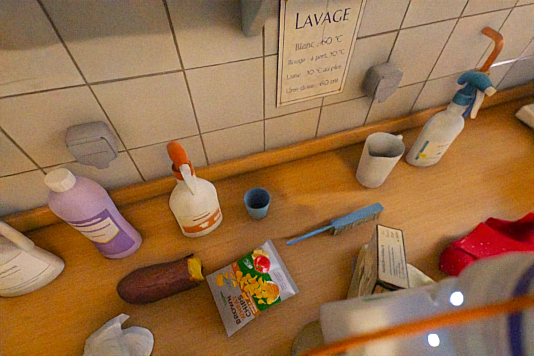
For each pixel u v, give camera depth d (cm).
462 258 53.6
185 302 52.9
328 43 54.7
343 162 75.9
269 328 50.3
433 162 74.3
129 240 56.2
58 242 60.6
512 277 15.7
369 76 63.7
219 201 67.3
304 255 58.8
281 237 61.4
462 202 67.9
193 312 51.8
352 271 56.9
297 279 55.7
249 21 42.1
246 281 50.6
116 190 63.1
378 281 30.6
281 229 62.6
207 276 54.0
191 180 45.4
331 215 65.1
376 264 33.1
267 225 63.2
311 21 50.2
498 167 75.1
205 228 59.8
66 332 50.0
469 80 58.4
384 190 69.9
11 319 51.3
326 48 55.4
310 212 65.6
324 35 53.1
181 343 48.8
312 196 68.5
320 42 53.9
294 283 52.0
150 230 62.3
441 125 65.0
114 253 56.2
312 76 59.1
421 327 13.0
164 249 59.5
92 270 56.8
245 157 70.0
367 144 67.3
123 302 53.0
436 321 13.0
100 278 55.8
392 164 62.9
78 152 48.5
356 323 20.6
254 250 54.8
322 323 25.1
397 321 20.2
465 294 17.9
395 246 35.7
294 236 61.6
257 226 63.1
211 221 59.4
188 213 53.4
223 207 66.2
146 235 61.6
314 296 53.7
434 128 65.9
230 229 62.5
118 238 53.7
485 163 75.9
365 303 20.9
